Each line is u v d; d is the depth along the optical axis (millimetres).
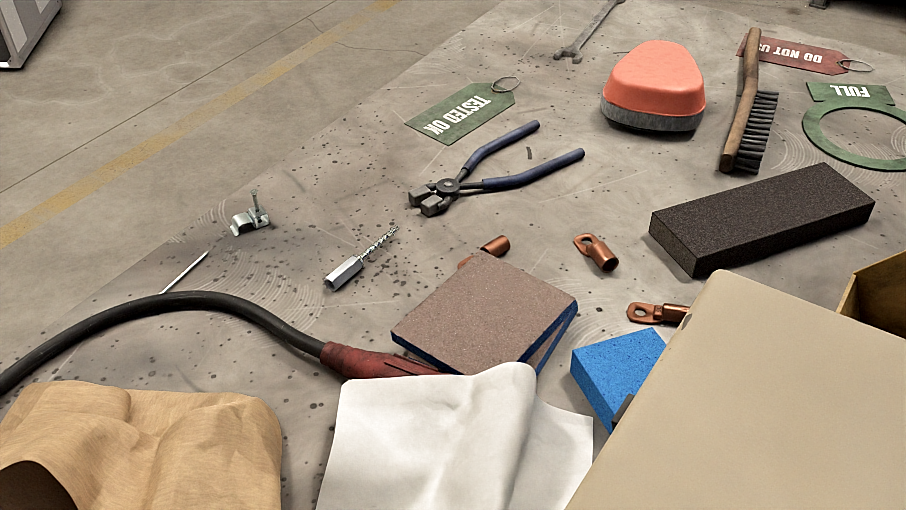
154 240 2110
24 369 637
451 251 754
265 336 676
